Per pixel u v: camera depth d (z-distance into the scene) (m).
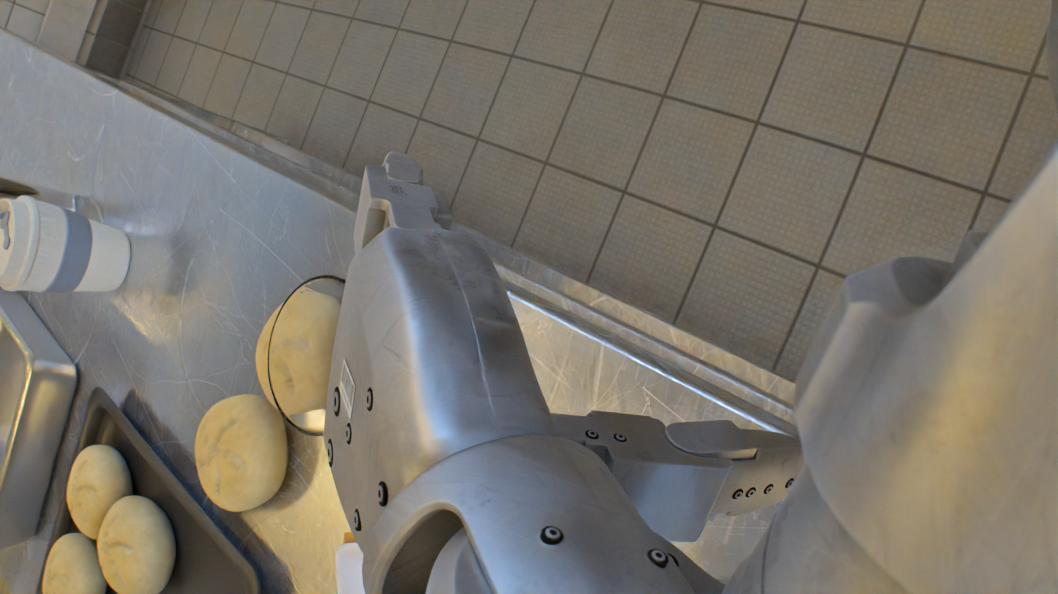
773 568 0.093
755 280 1.244
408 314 0.169
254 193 0.608
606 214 1.427
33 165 0.917
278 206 0.586
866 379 0.075
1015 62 1.048
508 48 1.627
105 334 0.728
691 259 1.316
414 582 0.160
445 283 0.179
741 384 0.716
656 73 1.408
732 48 1.324
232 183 0.629
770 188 1.250
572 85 1.515
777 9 1.284
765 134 1.268
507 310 0.182
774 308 1.218
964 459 0.062
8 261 0.616
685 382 0.376
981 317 0.060
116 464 0.643
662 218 1.359
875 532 0.070
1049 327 0.056
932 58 1.120
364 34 1.917
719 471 0.187
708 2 1.364
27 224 0.626
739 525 0.348
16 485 0.722
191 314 0.637
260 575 0.539
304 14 2.089
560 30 1.553
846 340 0.083
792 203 1.225
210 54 2.363
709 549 0.354
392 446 0.159
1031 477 0.058
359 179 1.543
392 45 1.847
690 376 0.397
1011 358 0.058
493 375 0.165
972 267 0.061
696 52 1.365
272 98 2.112
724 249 1.283
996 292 0.059
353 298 0.193
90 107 0.835
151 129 0.733
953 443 0.063
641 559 0.122
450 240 0.199
